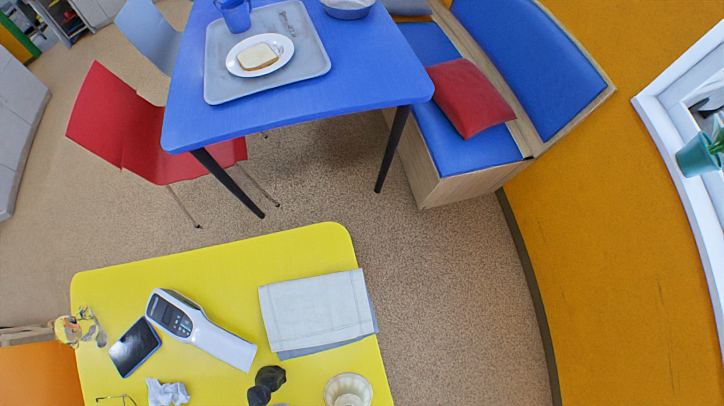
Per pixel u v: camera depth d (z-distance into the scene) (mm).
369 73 596
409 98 571
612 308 609
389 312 1085
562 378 840
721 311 218
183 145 522
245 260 438
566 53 581
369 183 1299
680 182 343
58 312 977
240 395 353
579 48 549
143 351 359
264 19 686
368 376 372
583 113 624
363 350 388
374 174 1317
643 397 401
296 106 556
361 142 1383
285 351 382
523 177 1047
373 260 1167
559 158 812
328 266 437
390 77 592
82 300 388
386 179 1308
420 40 1074
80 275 407
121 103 696
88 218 1204
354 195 1276
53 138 1446
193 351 376
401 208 1255
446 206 1262
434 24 1132
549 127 766
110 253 1137
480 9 886
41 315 949
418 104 938
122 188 1278
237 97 549
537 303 1045
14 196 1215
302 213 1241
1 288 958
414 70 604
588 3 461
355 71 598
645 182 467
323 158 1346
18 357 302
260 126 542
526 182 1033
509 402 908
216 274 427
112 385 331
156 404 322
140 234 1183
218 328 357
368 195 1277
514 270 1145
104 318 381
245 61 583
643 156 459
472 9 933
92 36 2021
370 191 1285
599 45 494
